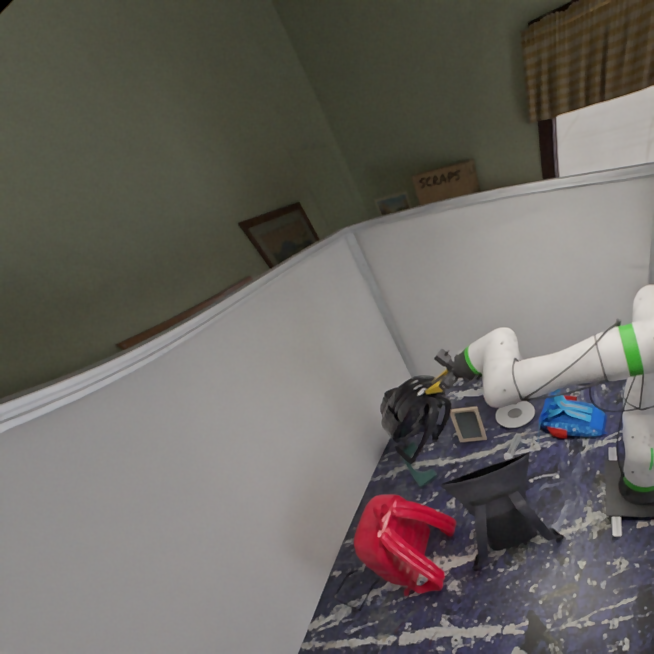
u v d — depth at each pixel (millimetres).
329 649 997
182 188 1227
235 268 1406
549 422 1383
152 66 1191
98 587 571
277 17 1647
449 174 1825
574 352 729
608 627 908
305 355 1058
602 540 1085
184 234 1224
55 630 535
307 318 1052
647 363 672
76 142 1018
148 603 631
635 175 923
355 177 2115
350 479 1325
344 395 1276
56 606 534
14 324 900
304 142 1744
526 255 1222
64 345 963
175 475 676
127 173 1101
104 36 1098
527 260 1238
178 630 679
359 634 1017
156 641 644
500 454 1410
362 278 1329
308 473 1095
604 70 1547
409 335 1612
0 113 916
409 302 1457
